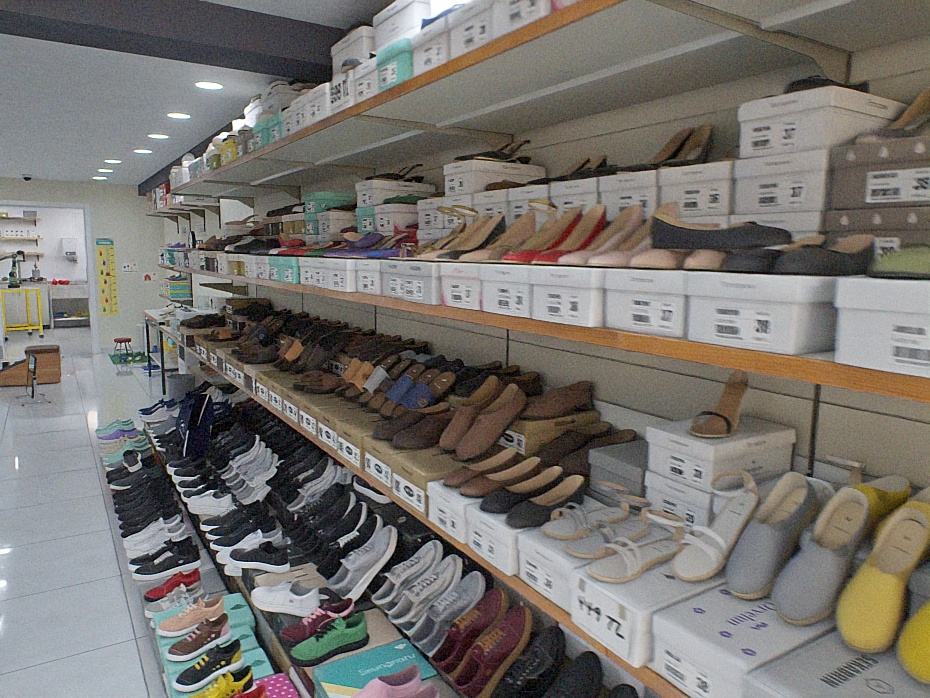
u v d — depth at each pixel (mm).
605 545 1314
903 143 1056
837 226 1150
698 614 1144
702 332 1018
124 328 9681
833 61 1387
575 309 1243
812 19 1216
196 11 2421
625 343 1152
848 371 831
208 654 2053
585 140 2113
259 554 2455
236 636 2280
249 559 2467
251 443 3733
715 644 1056
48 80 3616
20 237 12151
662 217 1218
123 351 9704
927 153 1028
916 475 1357
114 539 3459
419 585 2053
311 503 2638
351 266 2168
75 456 4827
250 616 2394
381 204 2793
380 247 2336
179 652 2128
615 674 1618
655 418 1941
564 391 2059
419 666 1899
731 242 1070
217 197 5338
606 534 1369
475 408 2010
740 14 1196
